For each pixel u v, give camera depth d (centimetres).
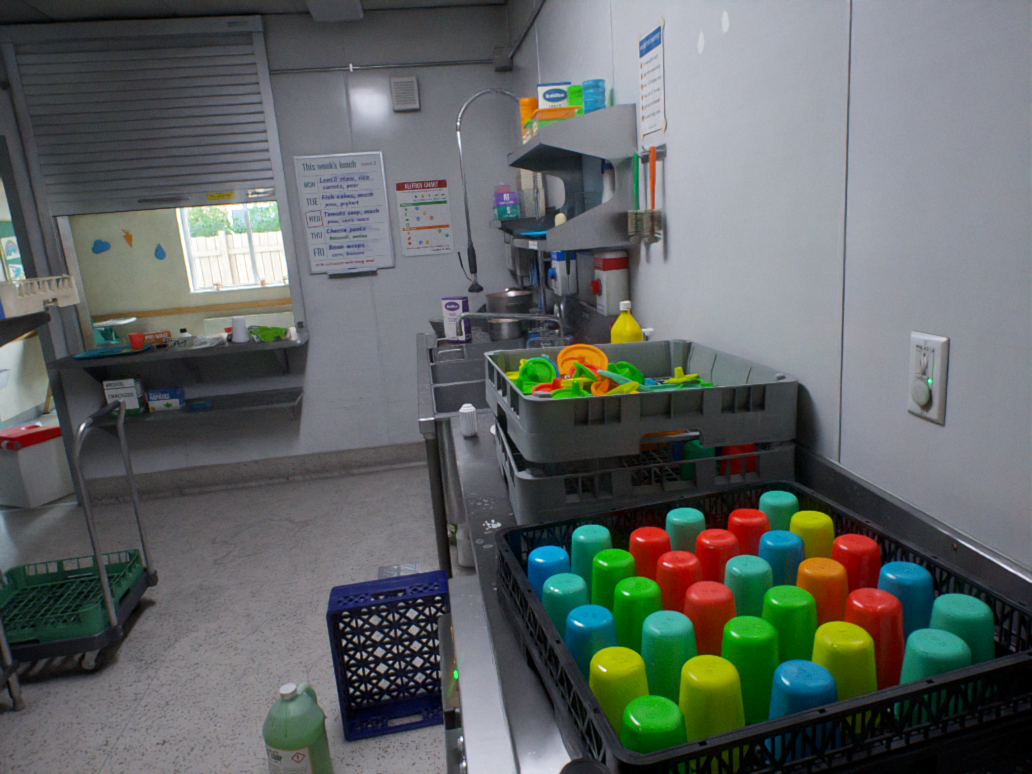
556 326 337.2
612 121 198.2
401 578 214.5
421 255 422.6
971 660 68.9
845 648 70.5
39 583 287.3
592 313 262.9
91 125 379.7
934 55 86.7
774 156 126.8
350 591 208.7
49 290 253.0
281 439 433.8
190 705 230.6
